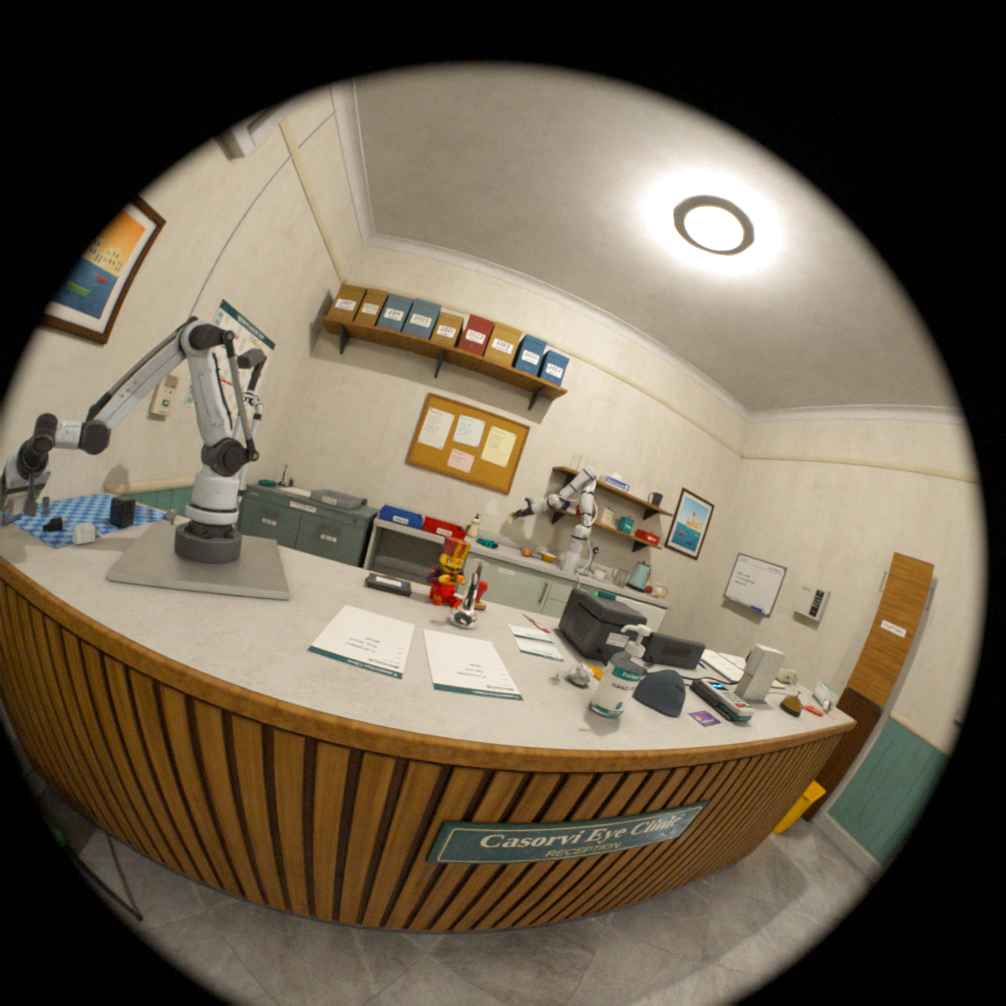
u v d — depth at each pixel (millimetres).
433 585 868
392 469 2411
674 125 422
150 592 401
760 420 2620
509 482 2561
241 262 874
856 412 1505
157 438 915
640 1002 386
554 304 2257
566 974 534
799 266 815
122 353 553
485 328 2006
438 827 452
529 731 451
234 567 587
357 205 1402
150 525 592
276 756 375
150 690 322
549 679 632
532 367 2137
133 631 306
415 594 871
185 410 1031
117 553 443
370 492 2425
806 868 827
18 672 243
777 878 825
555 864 558
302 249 1235
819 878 719
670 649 898
